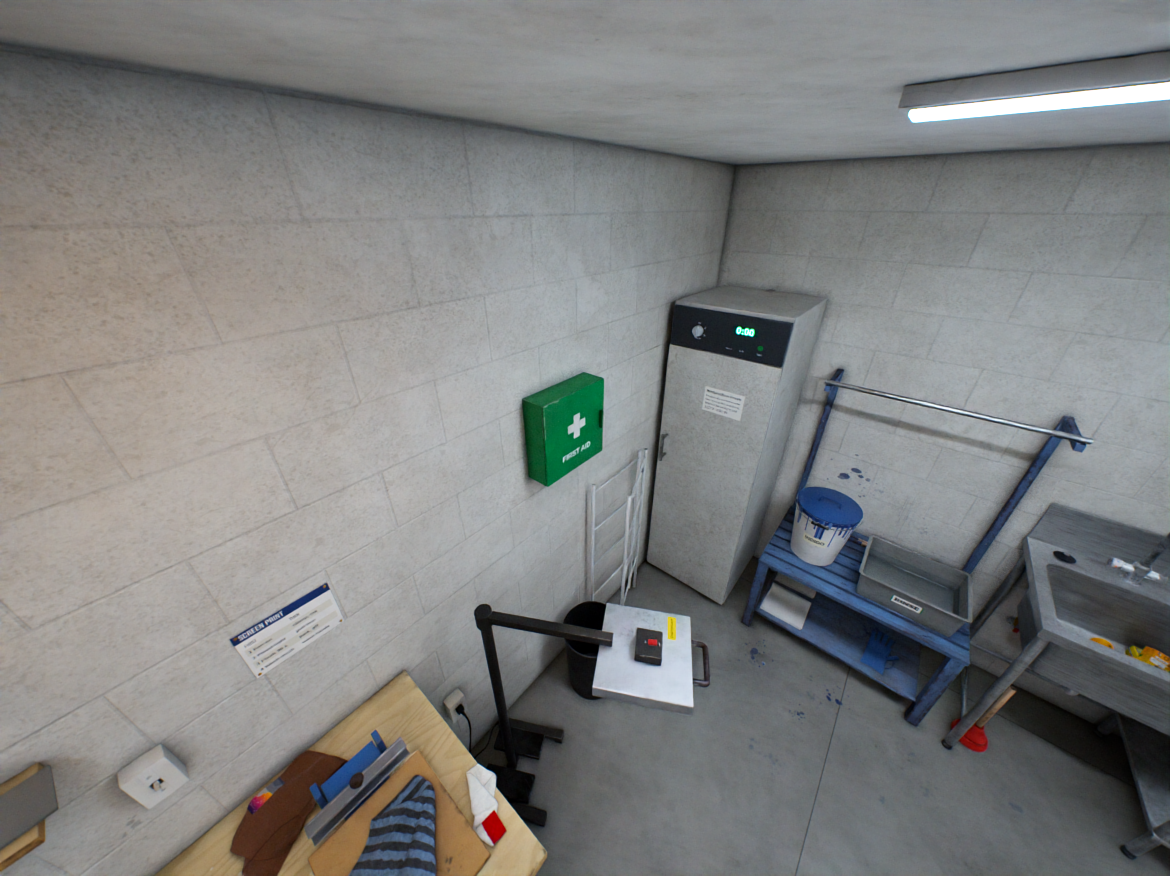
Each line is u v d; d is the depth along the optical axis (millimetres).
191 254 688
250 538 896
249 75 631
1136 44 505
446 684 1599
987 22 445
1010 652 2108
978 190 1581
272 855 987
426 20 442
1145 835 1531
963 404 1855
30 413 610
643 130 1106
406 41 500
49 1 399
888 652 2162
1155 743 1757
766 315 1718
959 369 1818
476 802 1073
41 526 655
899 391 1995
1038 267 1556
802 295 2064
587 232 1406
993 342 1714
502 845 1007
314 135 763
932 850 1601
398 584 1256
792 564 2180
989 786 1777
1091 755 1877
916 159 1658
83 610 724
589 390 1530
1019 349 1672
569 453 1560
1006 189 1534
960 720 1973
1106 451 1621
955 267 1703
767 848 1606
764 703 2074
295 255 798
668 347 2148
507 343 1287
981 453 1879
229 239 718
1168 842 1483
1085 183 1414
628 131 1121
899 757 1871
